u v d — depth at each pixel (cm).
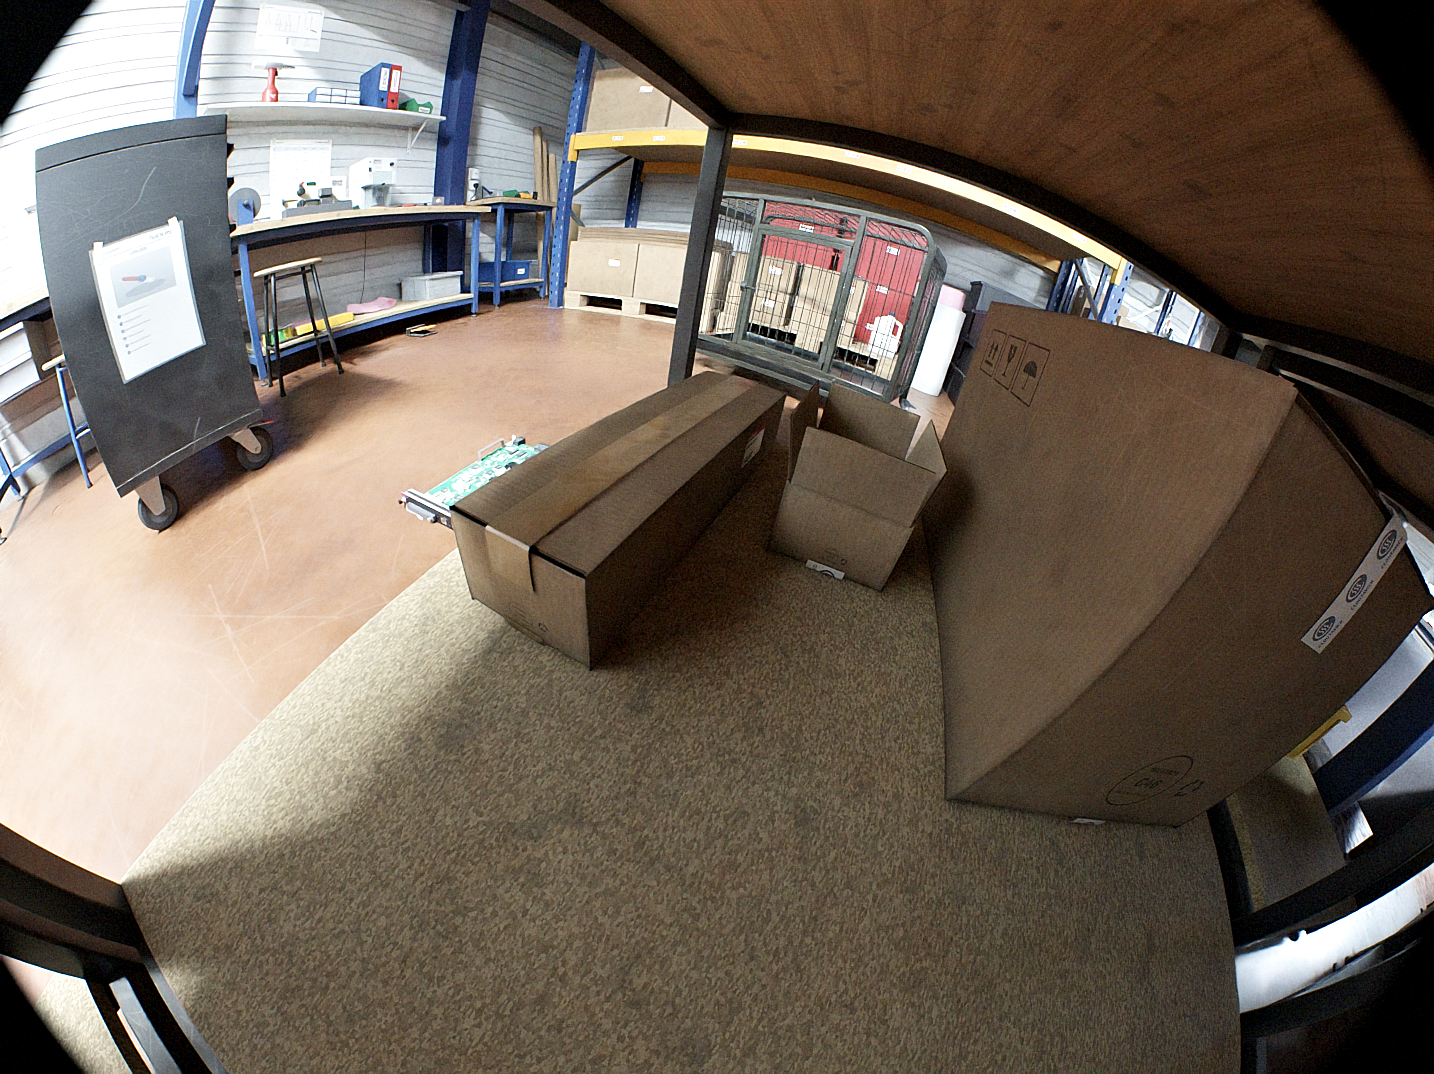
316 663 44.6
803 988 17.9
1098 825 26.6
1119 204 30.1
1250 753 15.4
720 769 31.8
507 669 35.5
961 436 58.3
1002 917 20.9
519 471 39.6
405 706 29.7
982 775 26.8
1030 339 37.9
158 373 37.6
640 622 43.0
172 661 32.8
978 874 24.4
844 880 24.8
